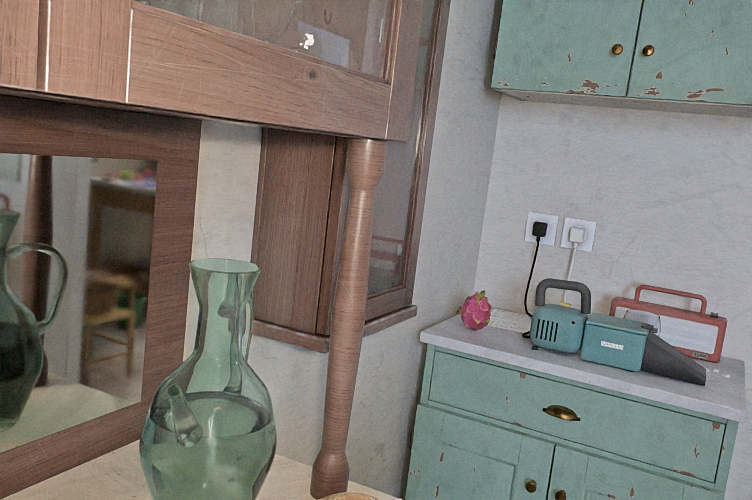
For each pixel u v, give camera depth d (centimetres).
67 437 73.5
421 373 177.9
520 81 166.2
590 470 149.4
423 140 118.2
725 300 175.0
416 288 165.0
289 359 119.3
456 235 183.3
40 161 64.7
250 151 99.9
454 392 164.3
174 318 84.8
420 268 165.0
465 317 167.7
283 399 119.9
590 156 186.6
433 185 163.2
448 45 156.7
